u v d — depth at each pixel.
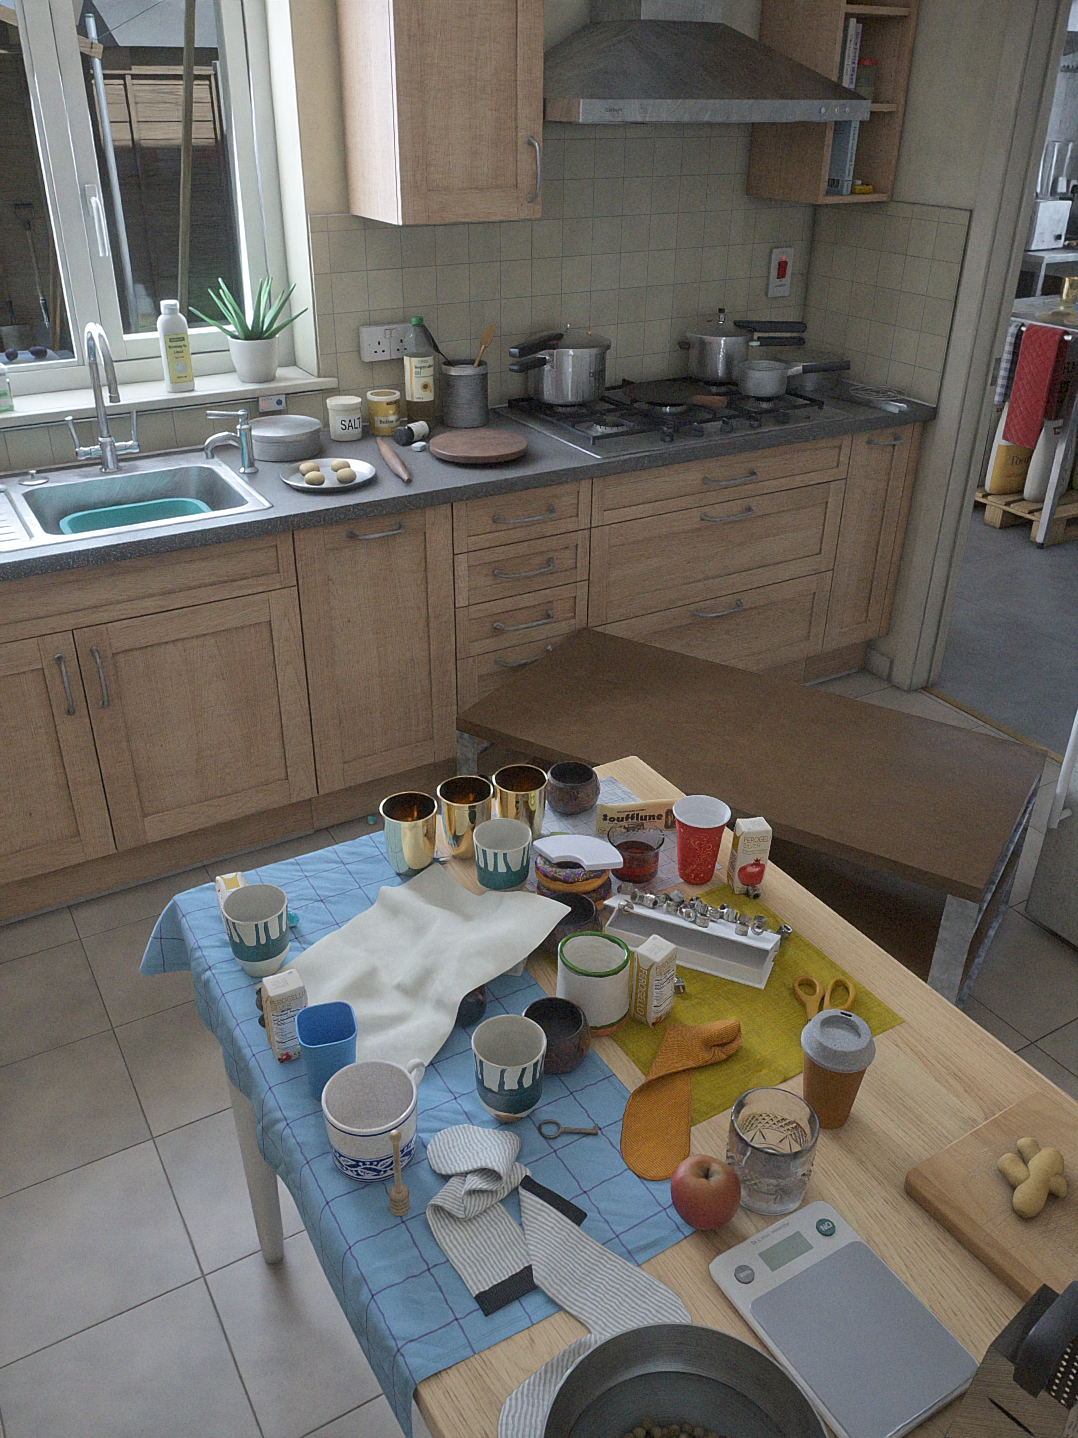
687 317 3.560
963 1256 1.115
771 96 2.851
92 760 2.569
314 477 2.661
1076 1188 1.161
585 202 3.223
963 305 3.229
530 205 2.811
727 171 3.411
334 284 2.966
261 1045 1.349
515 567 2.939
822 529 3.447
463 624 2.923
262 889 1.461
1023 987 2.540
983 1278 1.094
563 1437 0.913
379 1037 1.361
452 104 2.621
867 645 3.901
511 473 2.792
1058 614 4.336
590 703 2.748
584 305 3.360
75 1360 1.782
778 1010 1.409
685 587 3.255
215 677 2.645
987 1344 1.036
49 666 2.430
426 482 2.725
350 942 1.510
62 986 2.518
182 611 2.528
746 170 3.442
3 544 2.355
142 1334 1.820
